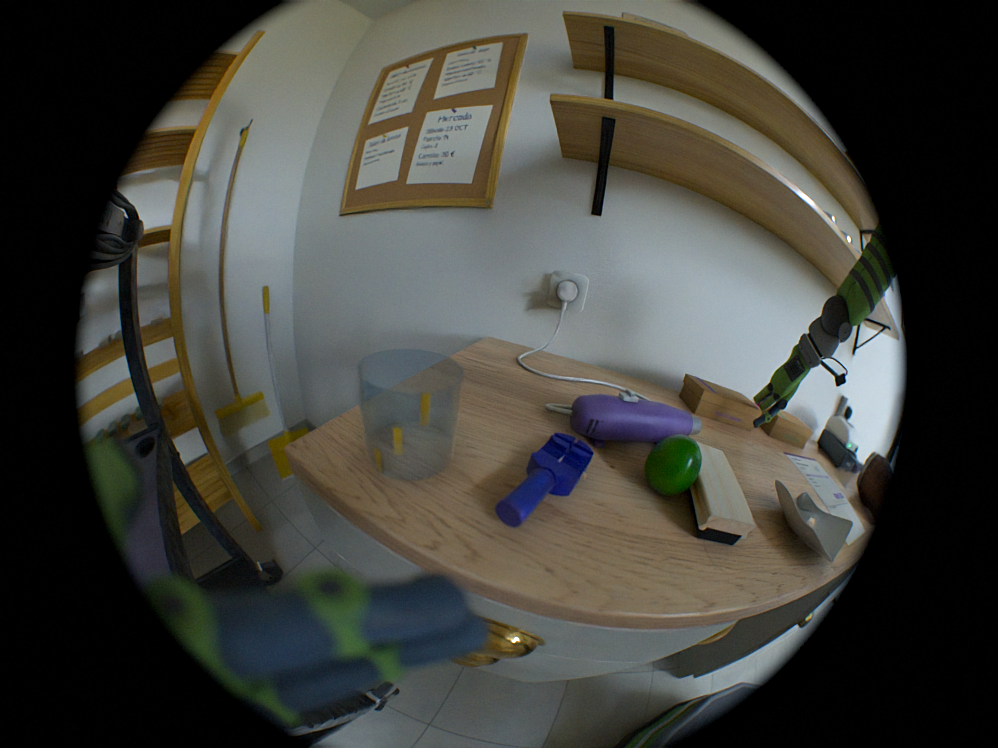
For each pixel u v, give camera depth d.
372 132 0.554
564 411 0.266
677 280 0.441
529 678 0.257
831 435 0.212
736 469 0.217
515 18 0.254
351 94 0.526
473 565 0.118
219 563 0.328
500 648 0.114
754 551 0.096
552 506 0.171
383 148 0.562
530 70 0.360
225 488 0.491
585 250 0.500
